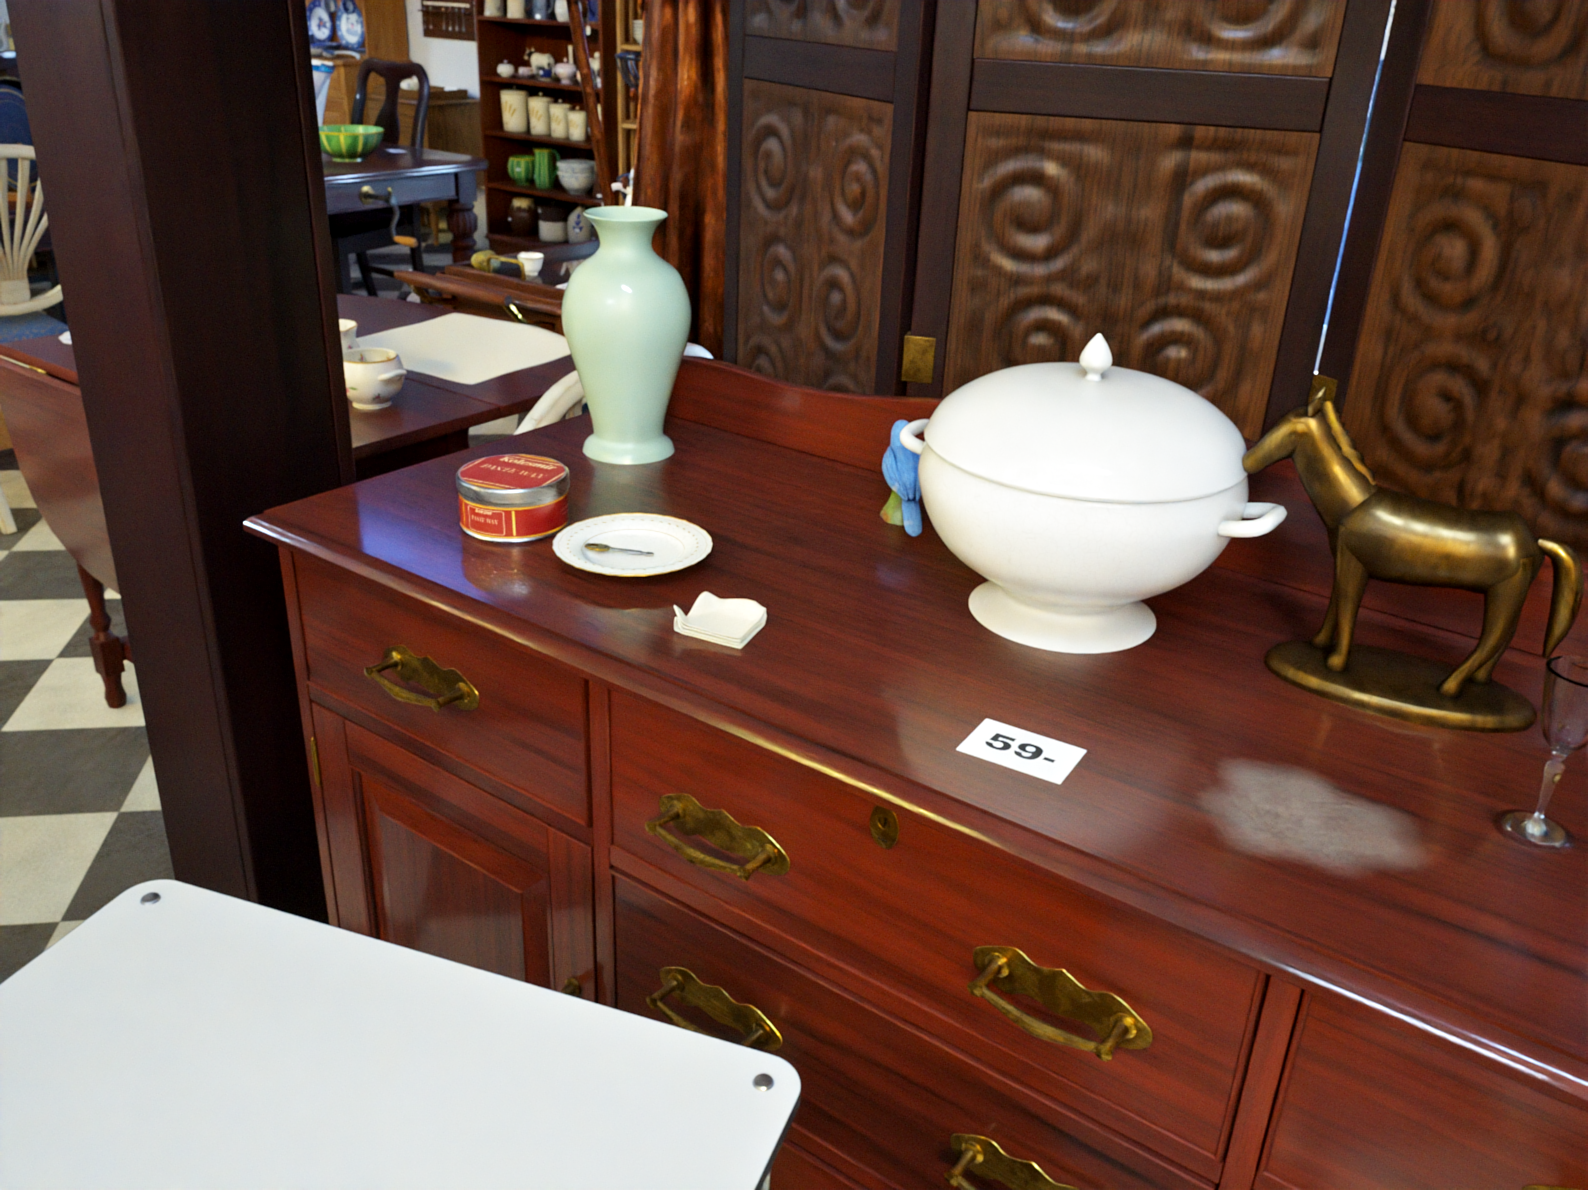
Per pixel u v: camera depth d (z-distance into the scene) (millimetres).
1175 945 795
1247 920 753
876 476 1402
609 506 1292
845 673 1000
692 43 2322
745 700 956
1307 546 1160
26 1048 687
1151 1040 828
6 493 3705
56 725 2614
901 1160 1008
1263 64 1250
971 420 1003
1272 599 1156
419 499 1288
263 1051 691
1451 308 1220
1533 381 1159
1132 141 1302
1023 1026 838
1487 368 1196
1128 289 1360
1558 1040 674
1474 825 848
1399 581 960
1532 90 1115
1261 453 983
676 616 1077
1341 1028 746
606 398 1379
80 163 1233
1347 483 958
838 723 932
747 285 1722
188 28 1177
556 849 1148
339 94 7138
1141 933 807
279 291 1321
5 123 3580
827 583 1148
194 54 1188
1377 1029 733
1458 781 896
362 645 1228
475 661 1130
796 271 1605
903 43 1336
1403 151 1227
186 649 1421
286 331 1340
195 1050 690
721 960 1060
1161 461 947
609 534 1204
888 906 929
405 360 2392
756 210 1666
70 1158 625
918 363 1433
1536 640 1072
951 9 1286
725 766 984
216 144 1227
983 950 887
